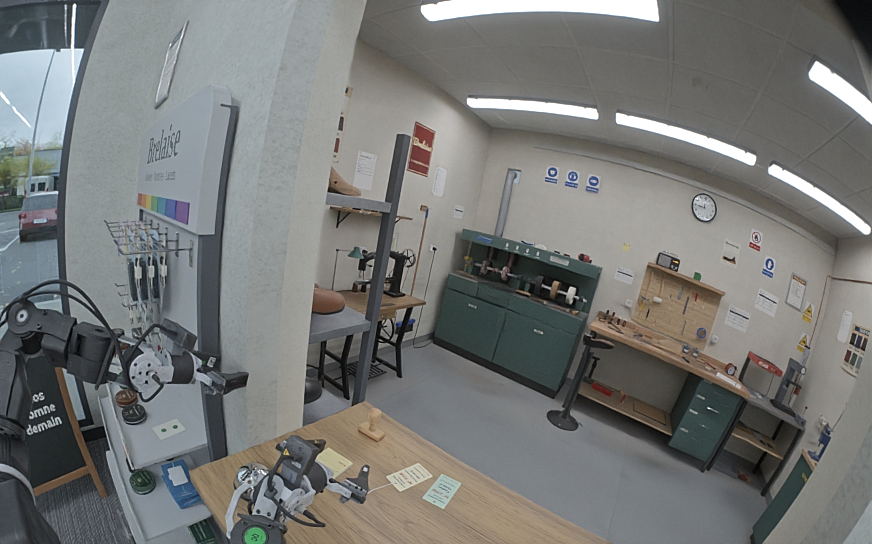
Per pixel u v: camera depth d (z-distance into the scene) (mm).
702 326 2535
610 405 2858
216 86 491
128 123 1196
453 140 3260
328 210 2446
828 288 1316
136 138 1267
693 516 1636
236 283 593
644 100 1642
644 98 1615
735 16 404
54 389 1055
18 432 251
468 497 657
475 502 644
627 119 1968
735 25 451
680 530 1530
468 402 2988
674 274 2614
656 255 2806
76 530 965
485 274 3843
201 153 518
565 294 3235
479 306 3694
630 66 1322
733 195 2046
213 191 554
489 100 2707
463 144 3417
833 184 681
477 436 2513
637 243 2927
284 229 579
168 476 835
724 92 966
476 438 2486
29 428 912
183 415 831
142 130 1272
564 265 3121
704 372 2130
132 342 421
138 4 864
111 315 1495
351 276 2883
